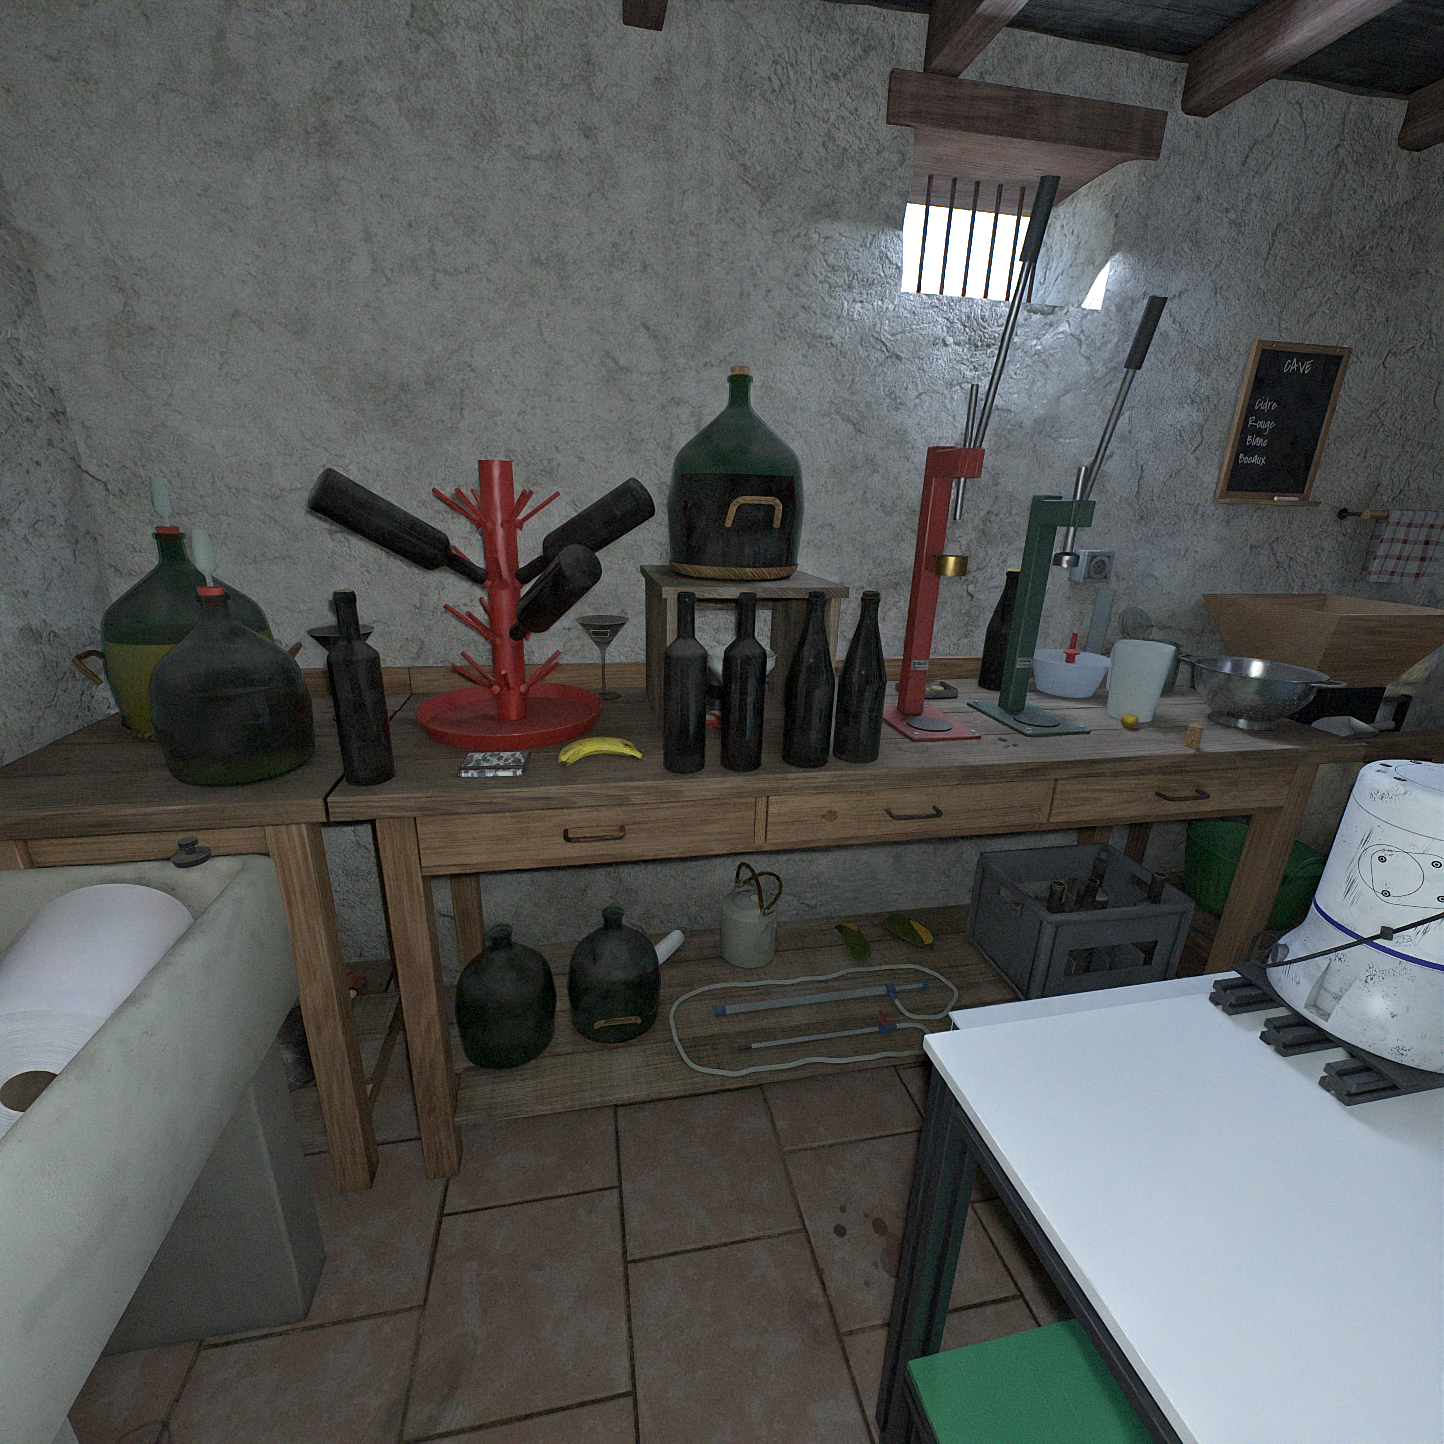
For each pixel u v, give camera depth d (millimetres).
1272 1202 597
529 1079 1397
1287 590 1977
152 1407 993
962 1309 1147
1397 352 1795
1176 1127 667
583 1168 1364
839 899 2019
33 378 1229
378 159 1269
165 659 1000
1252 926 1551
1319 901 780
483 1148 1400
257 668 1021
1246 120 1541
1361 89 1653
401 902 1134
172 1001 712
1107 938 1596
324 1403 1003
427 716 1360
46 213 1208
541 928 1854
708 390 1506
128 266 1251
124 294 1264
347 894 1717
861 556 1698
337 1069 1212
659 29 1284
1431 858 669
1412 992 699
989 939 1781
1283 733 1436
